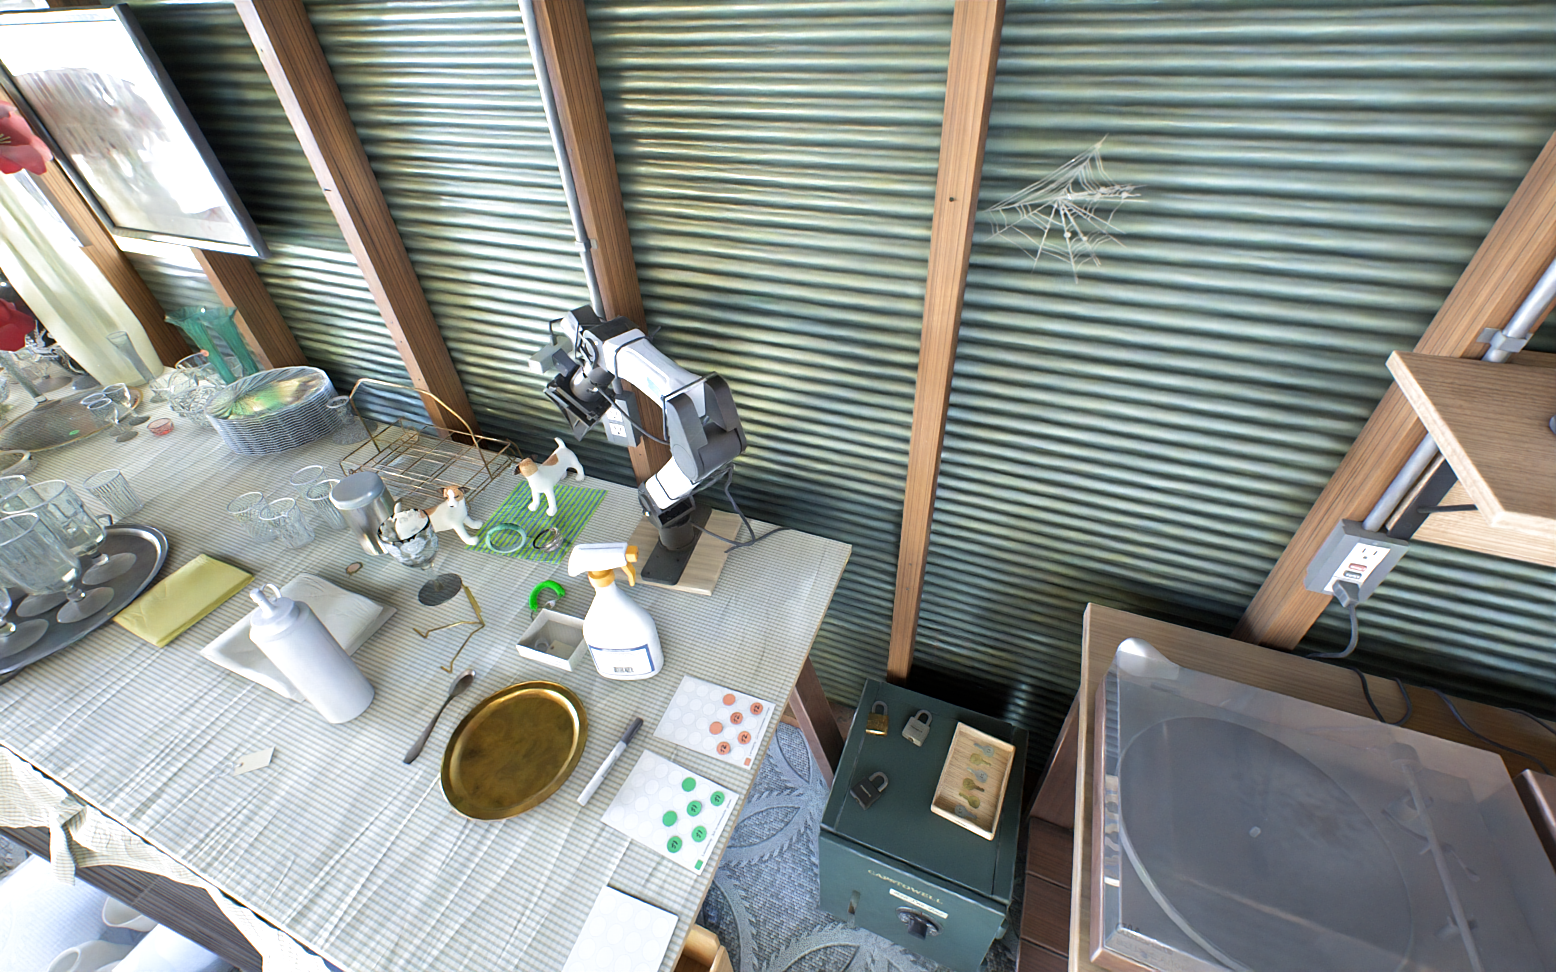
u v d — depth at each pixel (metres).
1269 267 0.817
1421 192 0.720
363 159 1.290
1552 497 0.527
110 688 1.015
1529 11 0.617
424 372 1.522
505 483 1.377
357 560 1.213
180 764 0.910
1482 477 0.550
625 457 1.566
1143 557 1.158
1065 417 1.050
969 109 0.761
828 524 1.421
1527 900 0.702
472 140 1.173
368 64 1.165
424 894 0.769
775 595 1.105
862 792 1.252
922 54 0.828
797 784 1.721
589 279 1.116
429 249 1.389
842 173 0.959
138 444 1.554
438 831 0.825
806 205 1.004
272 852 0.813
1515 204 0.685
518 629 1.071
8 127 1.456
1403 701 0.949
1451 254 0.742
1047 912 1.306
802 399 1.239
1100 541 1.170
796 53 0.884
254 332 1.709
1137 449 1.033
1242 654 1.022
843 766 1.312
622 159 1.086
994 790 1.257
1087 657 1.030
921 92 0.851
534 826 0.824
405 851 0.807
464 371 1.601
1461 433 0.597
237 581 1.169
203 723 0.959
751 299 1.152
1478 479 0.551
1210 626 1.193
